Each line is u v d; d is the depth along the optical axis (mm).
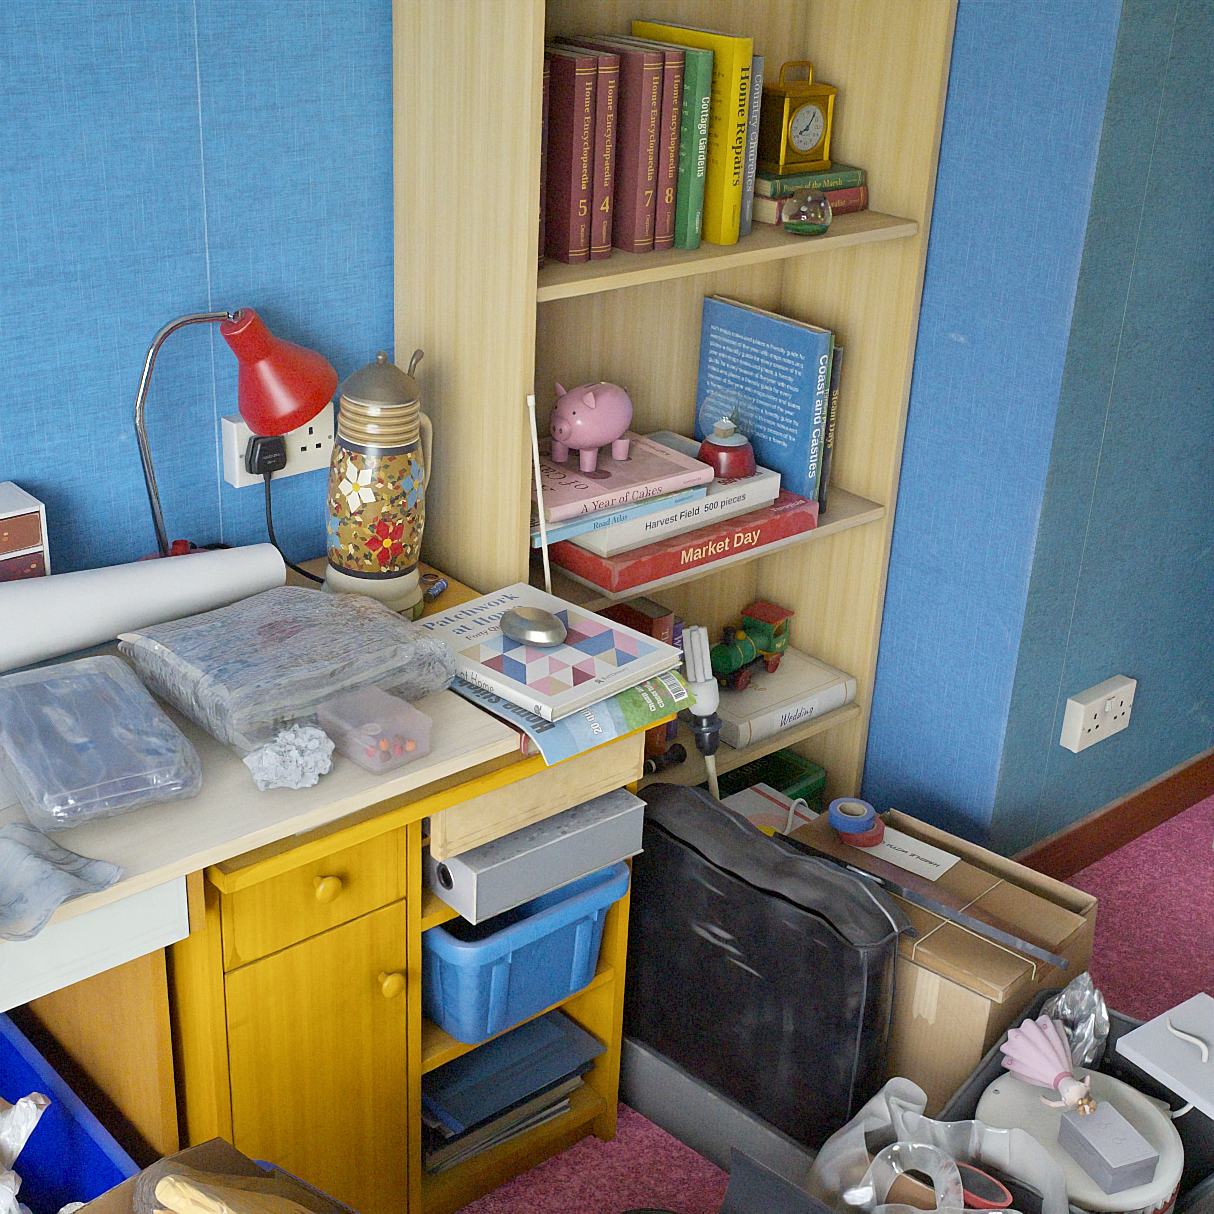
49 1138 1949
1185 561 2891
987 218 2483
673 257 2268
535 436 2144
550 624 1991
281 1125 1905
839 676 2856
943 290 2572
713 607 2926
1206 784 3220
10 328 1967
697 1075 2276
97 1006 1916
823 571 2853
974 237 2507
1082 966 2359
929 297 2595
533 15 1945
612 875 2121
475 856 1938
